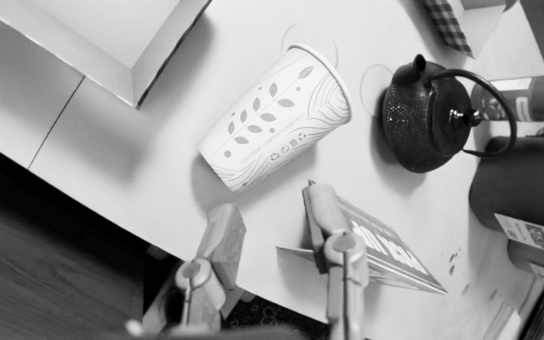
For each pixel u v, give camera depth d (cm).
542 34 170.8
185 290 8.3
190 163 23.9
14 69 17.8
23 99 18.3
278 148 19.9
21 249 28.0
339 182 29.8
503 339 51.2
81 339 23.0
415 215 35.5
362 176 30.9
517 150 35.5
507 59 41.1
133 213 22.6
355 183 30.7
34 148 19.1
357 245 7.7
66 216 42.4
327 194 10.4
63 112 19.6
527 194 31.7
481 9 33.5
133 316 31.6
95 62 15.5
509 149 22.7
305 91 19.2
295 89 19.2
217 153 19.5
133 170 22.2
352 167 30.2
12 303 21.1
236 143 19.4
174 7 19.0
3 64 17.4
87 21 17.0
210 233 10.4
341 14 27.4
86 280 31.8
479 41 30.9
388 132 27.6
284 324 152.9
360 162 30.5
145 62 17.1
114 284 35.2
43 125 19.1
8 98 17.9
